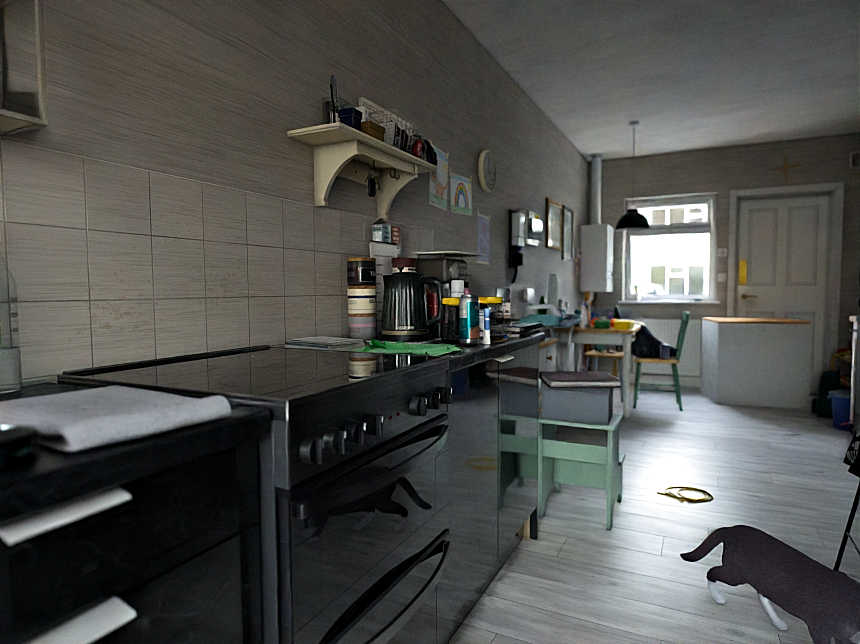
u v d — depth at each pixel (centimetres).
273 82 168.9
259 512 87.3
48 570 58.5
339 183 200.5
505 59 345.3
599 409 244.2
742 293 569.9
